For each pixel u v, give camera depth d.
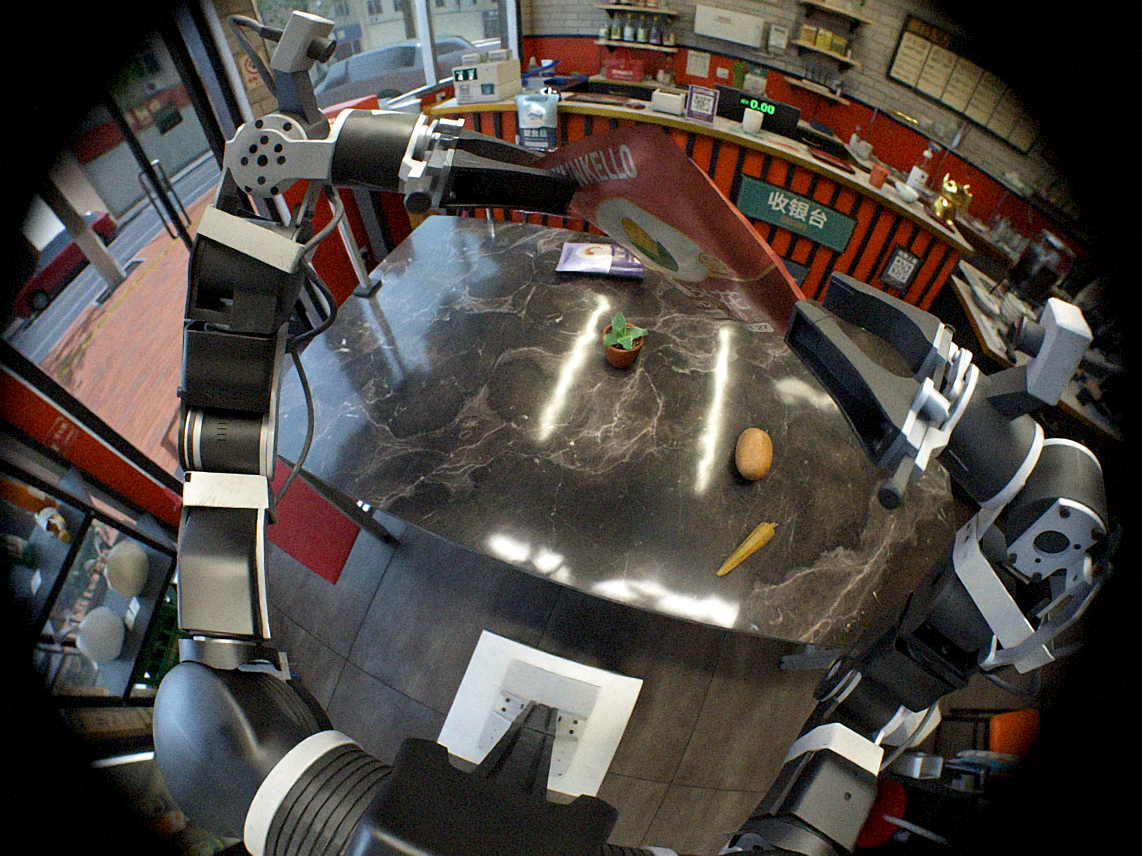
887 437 0.127
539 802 0.159
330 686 1.071
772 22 1.437
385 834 0.080
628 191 0.191
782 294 0.229
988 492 0.108
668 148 0.143
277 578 1.274
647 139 0.148
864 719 0.185
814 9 1.204
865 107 1.631
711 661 1.136
